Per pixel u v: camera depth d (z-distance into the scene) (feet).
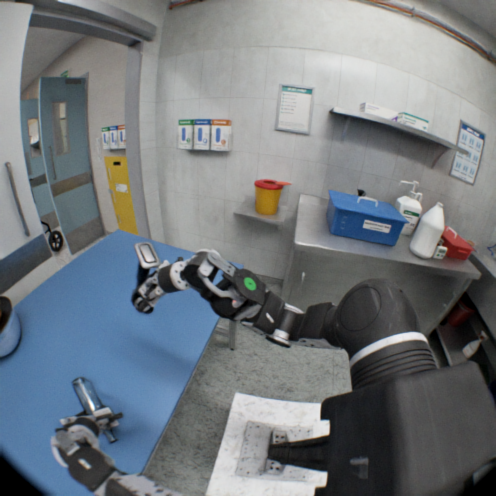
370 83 3.108
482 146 2.581
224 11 3.009
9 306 0.936
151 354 1.480
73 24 1.421
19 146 1.431
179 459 1.600
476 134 2.556
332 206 3.346
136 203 5.140
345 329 0.637
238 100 4.013
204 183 5.140
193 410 2.558
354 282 3.119
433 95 2.689
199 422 2.354
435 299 2.879
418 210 3.177
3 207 1.346
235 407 1.793
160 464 1.414
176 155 4.988
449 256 2.704
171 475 1.273
